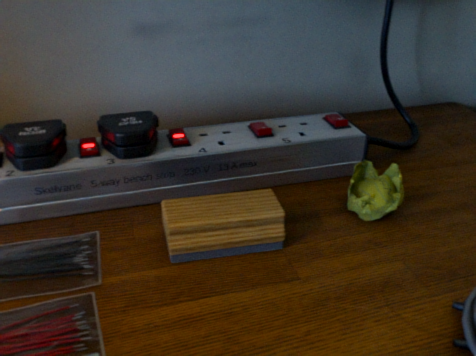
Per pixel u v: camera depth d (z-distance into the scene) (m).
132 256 0.405
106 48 0.549
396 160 0.554
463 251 0.417
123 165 0.445
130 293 0.369
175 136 0.484
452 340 0.325
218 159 0.469
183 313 0.352
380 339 0.335
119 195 0.457
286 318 0.350
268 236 0.405
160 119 0.603
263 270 0.393
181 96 0.598
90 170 0.438
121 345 0.327
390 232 0.439
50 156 0.433
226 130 0.510
